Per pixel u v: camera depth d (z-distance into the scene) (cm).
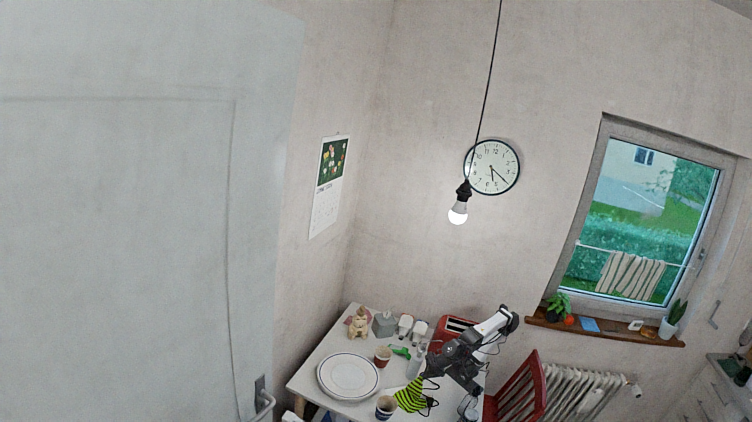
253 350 62.7
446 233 142.2
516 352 134.1
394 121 145.3
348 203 143.9
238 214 51.4
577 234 127.7
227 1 38.5
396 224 150.8
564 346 124.1
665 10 91.7
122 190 30.8
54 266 22.8
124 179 30.9
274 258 64.1
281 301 100.6
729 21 76.8
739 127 81.3
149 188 34.5
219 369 52.1
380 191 151.8
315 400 94.2
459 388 107.4
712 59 84.6
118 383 30.1
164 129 35.1
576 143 116.5
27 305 19.2
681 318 102.7
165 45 32.1
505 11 120.8
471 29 127.4
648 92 100.9
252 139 50.8
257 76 48.2
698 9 83.9
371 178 152.8
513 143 126.9
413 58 138.5
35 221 20.7
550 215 123.6
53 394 19.9
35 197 20.7
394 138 146.3
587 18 107.6
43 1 17.4
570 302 130.7
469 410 86.1
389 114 145.8
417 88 139.6
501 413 134.3
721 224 94.6
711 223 97.3
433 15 132.6
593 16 106.4
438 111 137.4
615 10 101.9
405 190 147.2
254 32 44.9
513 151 124.0
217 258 48.3
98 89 25.5
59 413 19.9
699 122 91.4
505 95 125.8
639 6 96.9
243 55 44.3
